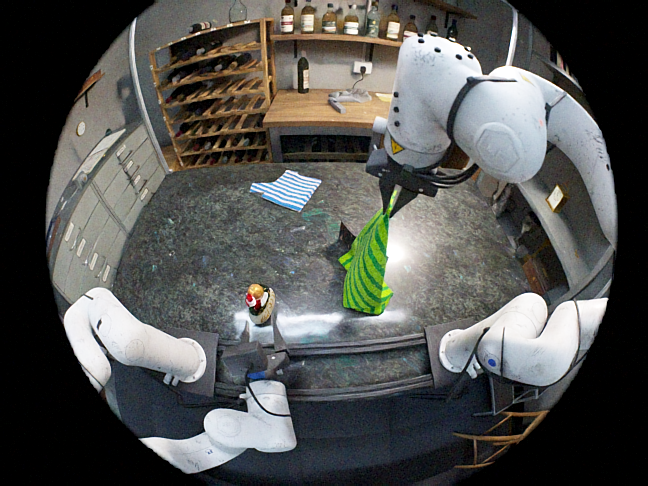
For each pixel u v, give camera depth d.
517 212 1.214
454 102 0.128
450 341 0.491
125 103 1.055
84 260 0.571
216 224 0.785
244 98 1.331
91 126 0.735
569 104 0.095
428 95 0.146
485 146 0.129
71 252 0.473
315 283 0.664
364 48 1.155
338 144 1.336
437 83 0.134
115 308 0.242
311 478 0.649
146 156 1.073
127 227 0.940
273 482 0.593
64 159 0.510
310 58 1.219
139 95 0.613
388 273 0.696
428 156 0.213
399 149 0.222
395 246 0.763
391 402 0.989
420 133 0.188
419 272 0.701
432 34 0.134
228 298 0.612
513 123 0.103
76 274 0.494
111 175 0.773
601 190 0.080
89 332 0.183
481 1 0.668
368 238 0.487
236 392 0.423
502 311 0.345
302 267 0.696
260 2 0.850
